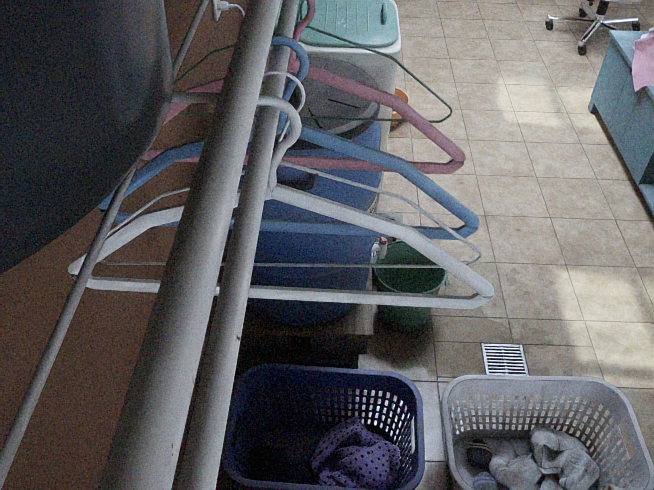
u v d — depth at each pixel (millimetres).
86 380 929
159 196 556
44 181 192
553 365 2176
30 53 170
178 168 1421
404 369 2159
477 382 1824
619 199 2844
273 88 463
